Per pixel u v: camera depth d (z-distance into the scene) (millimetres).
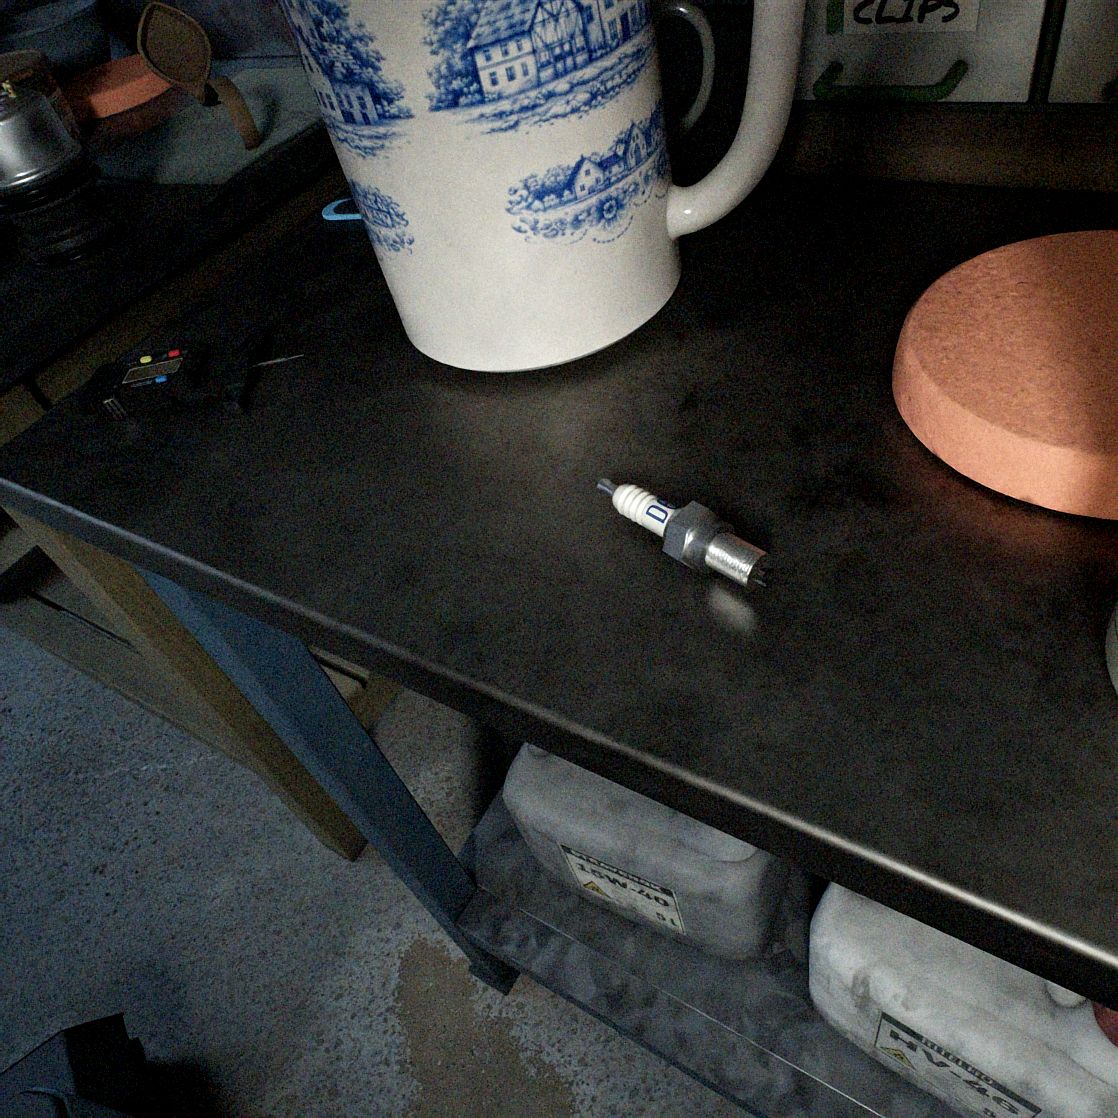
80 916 1252
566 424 380
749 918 739
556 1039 1015
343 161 366
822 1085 748
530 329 385
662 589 305
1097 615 263
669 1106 947
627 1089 966
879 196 461
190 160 824
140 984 1164
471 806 1245
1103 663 252
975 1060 598
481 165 332
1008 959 227
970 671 259
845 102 448
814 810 240
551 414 388
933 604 278
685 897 738
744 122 364
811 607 287
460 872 891
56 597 1380
